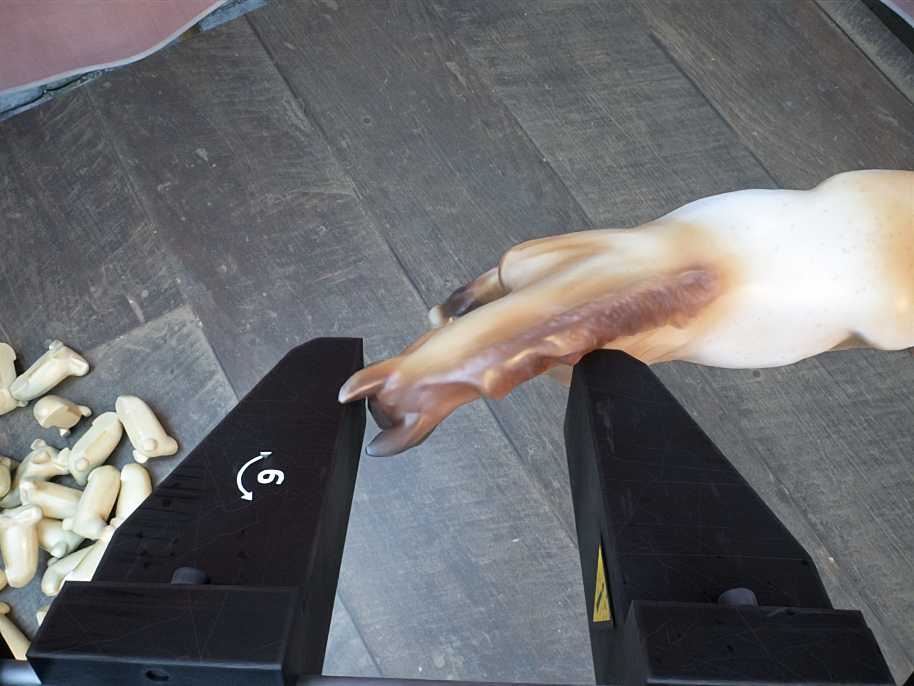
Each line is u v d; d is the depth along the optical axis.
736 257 0.187
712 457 0.143
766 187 0.472
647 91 0.497
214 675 0.099
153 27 0.489
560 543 0.394
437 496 0.402
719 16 0.520
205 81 0.496
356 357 0.163
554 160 0.477
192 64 0.501
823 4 0.526
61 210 0.461
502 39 0.511
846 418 0.419
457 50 0.507
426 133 0.483
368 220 0.460
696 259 0.184
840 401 0.423
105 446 0.395
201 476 0.133
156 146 0.478
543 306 0.157
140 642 0.099
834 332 0.193
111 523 0.375
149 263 0.448
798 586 0.120
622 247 0.183
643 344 0.182
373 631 0.378
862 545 0.395
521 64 0.503
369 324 0.436
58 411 0.382
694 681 0.098
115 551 0.119
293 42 0.508
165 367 0.426
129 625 0.101
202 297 0.441
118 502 0.384
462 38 0.510
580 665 0.373
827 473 0.408
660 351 0.186
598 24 0.516
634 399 0.156
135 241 0.453
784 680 0.099
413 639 0.377
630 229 0.192
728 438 0.415
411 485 0.404
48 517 0.381
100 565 0.117
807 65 0.506
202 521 0.125
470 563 0.390
